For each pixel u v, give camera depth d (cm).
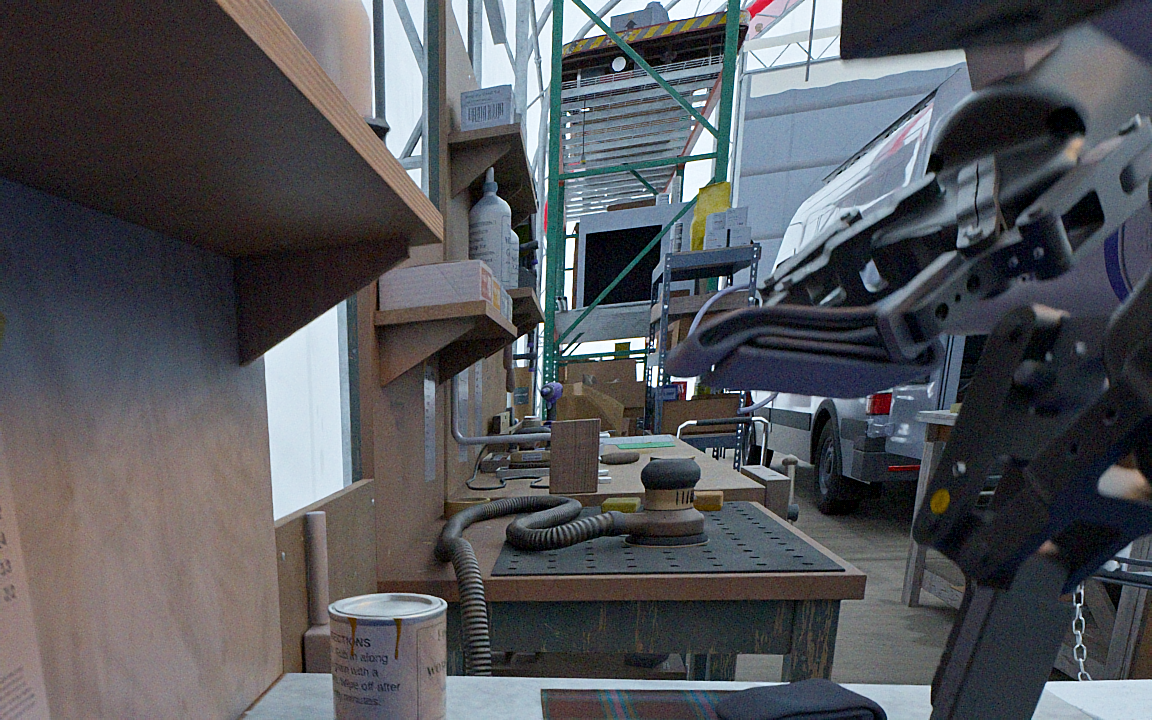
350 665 72.2
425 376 176.3
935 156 43.4
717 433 582.5
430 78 191.8
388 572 144.1
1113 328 21.0
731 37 647.1
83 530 53.9
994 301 58.4
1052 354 23.0
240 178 48.8
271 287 75.4
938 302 35.7
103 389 55.7
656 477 144.4
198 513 70.6
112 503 57.3
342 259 73.1
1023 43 17.2
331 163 47.2
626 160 941.4
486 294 131.6
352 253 72.7
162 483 64.2
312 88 37.5
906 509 738.6
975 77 40.4
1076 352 22.3
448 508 196.7
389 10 326.0
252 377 81.4
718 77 686.4
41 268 48.8
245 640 82.1
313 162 46.7
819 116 1376.6
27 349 47.8
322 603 100.7
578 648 135.3
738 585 123.4
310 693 86.1
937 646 388.3
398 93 349.5
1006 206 37.8
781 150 1402.2
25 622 48.4
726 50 650.1
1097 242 34.6
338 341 268.4
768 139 1402.7
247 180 49.4
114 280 56.5
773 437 928.3
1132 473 22.0
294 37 34.9
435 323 130.6
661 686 80.7
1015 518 22.5
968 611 23.5
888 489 857.3
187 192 51.1
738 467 580.3
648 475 145.5
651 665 219.7
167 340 64.2
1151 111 37.5
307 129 40.9
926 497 25.1
